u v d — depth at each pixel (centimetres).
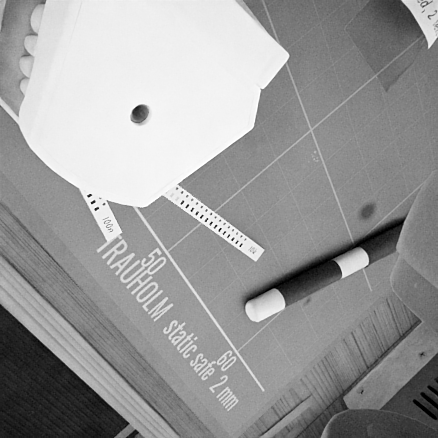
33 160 26.3
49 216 27.9
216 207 33.1
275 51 21.3
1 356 141.6
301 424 48.0
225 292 36.3
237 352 39.4
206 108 21.2
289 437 47.6
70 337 32.0
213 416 40.9
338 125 35.4
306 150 34.9
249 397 42.2
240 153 32.3
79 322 31.9
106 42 18.3
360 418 6.5
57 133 19.1
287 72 31.7
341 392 49.1
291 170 34.9
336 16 31.8
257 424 44.7
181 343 36.2
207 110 21.3
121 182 21.2
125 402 36.4
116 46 18.5
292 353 42.6
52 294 30.2
